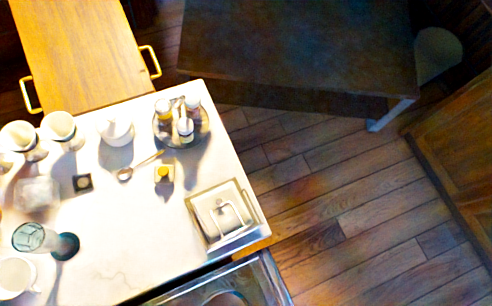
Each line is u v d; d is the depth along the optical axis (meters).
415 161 2.093
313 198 1.937
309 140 2.056
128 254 0.863
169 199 0.920
